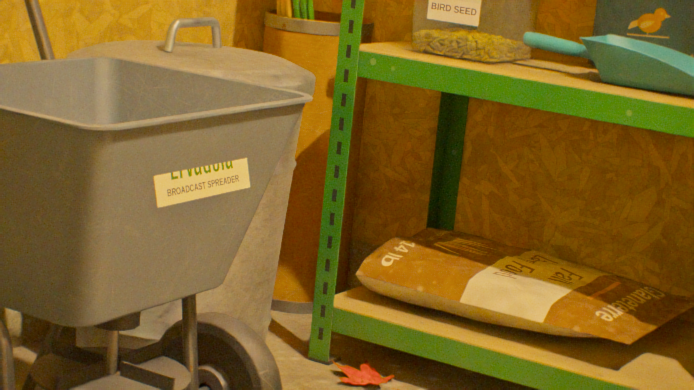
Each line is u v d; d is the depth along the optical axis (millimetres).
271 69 2141
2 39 2180
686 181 2468
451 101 2670
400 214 2763
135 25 2434
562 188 2587
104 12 2362
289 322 2608
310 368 2381
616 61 2142
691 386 2161
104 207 1534
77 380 1712
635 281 2450
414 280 2355
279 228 2229
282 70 2158
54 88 1871
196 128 1610
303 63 2569
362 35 2594
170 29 2156
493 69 2214
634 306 2313
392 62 2268
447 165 2691
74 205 1525
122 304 1644
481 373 2440
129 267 1622
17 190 1562
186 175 1630
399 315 2367
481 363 2257
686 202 2473
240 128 1686
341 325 2380
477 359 2259
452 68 2216
